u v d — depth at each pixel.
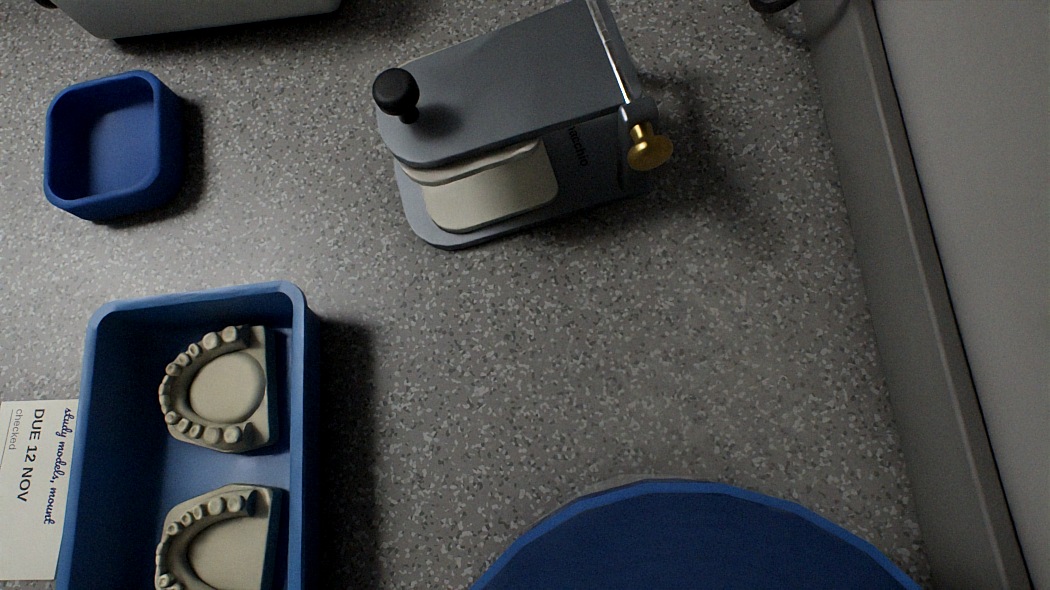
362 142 0.409
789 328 0.341
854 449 0.322
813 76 0.376
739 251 0.356
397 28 0.428
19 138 0.449
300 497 0.313
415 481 0.349
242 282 0.396
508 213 0.367
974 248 0.258
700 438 0.334
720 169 0.370
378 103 0.292
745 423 0.332
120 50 0.457
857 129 0.328
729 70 0.385
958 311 0.274
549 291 0.366
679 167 0.374
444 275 0.377
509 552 0.144
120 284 0.408
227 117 0.429
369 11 0.434
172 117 0.416
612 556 0.140
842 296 0.342
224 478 0.361
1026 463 0.242
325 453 0.360
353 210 0.397
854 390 0.329
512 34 0.319
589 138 0.378
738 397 0.336
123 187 0.421
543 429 0.347
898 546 0.308
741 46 0.388
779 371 0.337
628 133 0.301
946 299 0.277
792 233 0.354
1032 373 0.233
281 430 0.363
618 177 0.358
